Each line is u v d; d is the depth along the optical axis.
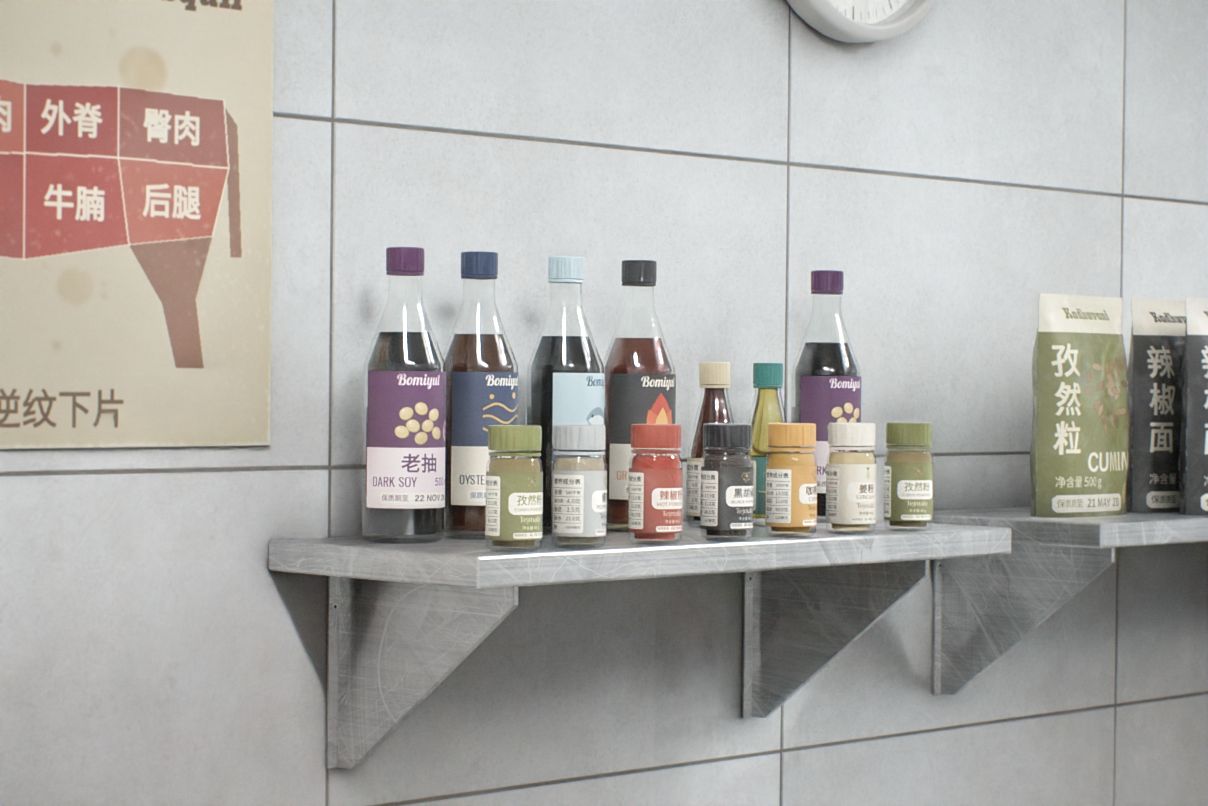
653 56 2.663
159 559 2.256
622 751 2.652
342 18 2.383
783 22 2.798
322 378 2.375
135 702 2.242
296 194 2.351
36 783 2.175
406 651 2.328
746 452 2.388
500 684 2.534
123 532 2.230
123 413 2.221
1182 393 2.949
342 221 2.388
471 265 2.376
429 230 2.460
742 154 2.758
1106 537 2.768
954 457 3.017
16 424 2.149
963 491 3.029
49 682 2.182
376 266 2.416
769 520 2.455
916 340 2.965
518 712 2.551
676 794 2.708
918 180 2.961
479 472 2.359
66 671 2.193
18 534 2.159
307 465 2.366
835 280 2.708
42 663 2.177
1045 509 2.857
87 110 2.191
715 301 2.733
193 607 2.282
